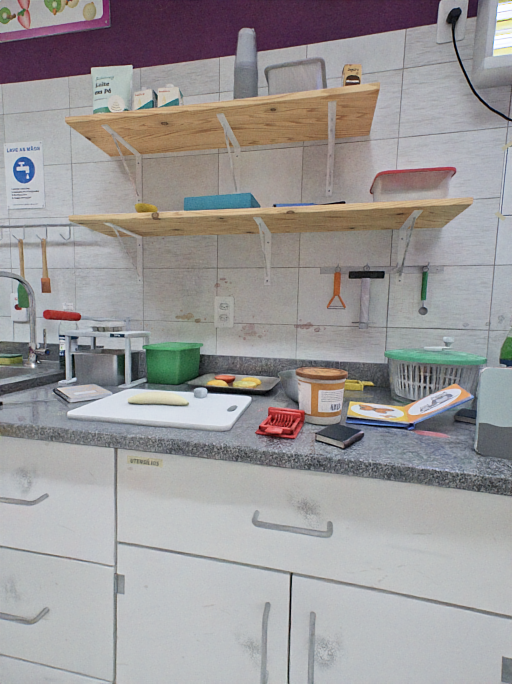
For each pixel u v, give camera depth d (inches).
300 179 45.26
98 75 45.48
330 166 42.48
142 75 48.84
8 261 55.89
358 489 22.14
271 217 39.20
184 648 25.75
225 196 40.86
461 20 40.14
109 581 26.70
